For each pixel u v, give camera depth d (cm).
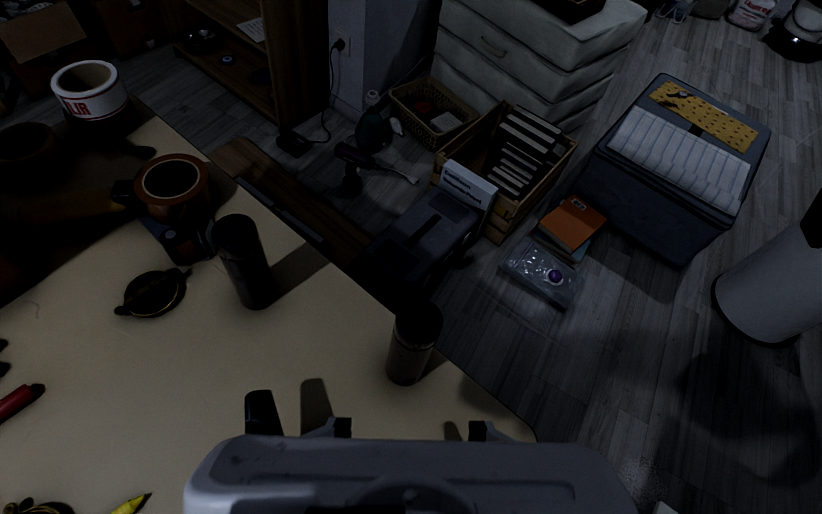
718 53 270.1
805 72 271.8
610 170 155.4
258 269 50.1
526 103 175.5
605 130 208.2
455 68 199.5
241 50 198.2
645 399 132.7
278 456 20.2
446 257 138.2
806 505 119.5
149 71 195.2
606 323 146.6
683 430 128.4
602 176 159.3
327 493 16.2
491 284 150.3
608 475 19.0
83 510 42.5
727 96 241.0
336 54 170.5
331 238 149.7
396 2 162.7
